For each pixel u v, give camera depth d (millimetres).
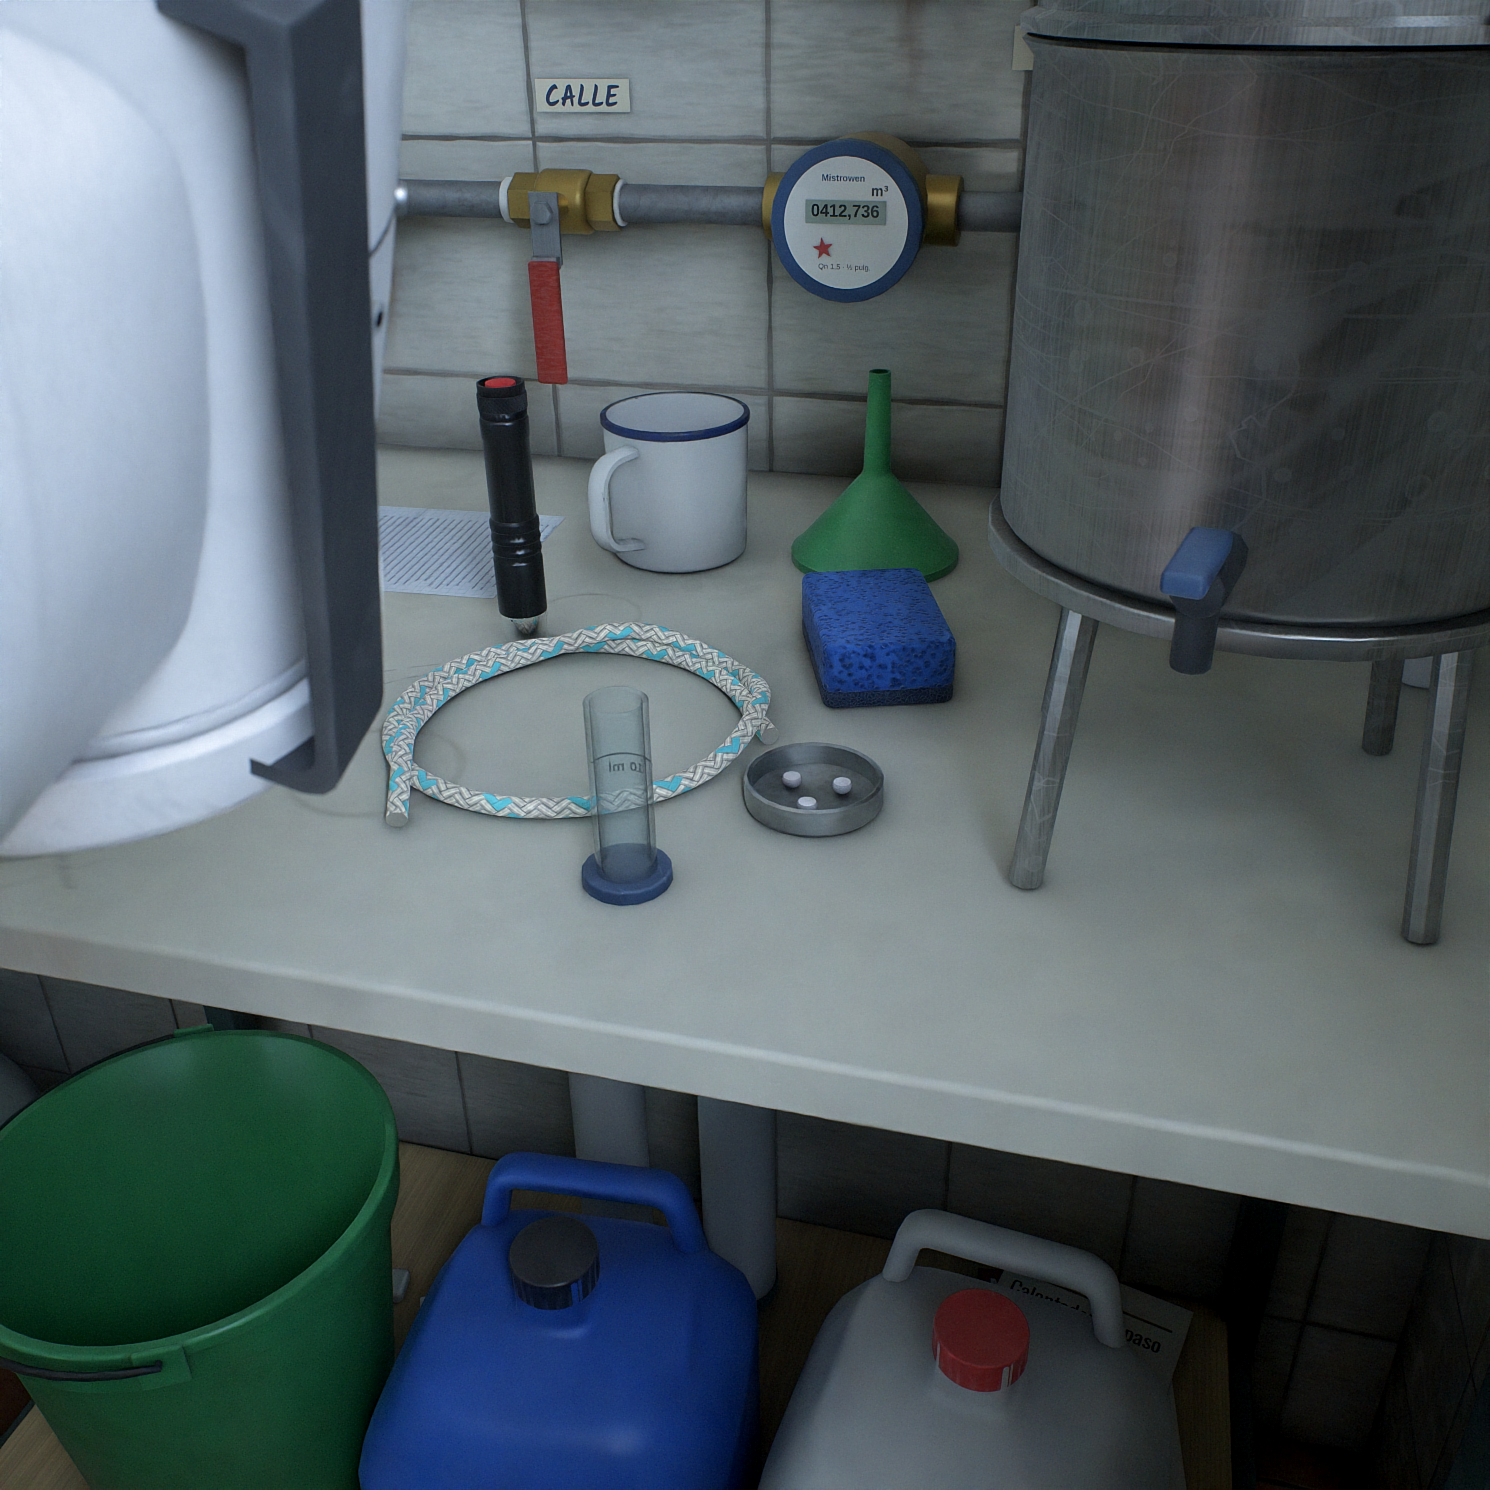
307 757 170
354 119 123
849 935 496
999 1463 734
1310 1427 1230
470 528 851
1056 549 462
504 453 656
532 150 880
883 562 761
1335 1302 1155
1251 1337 1145
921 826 556
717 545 781
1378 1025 450
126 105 110
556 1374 785
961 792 578
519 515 672
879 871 530
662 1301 830
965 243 838
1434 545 410
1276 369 391
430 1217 1254
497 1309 820
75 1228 1023
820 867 533
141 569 125
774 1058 444
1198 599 396
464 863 540
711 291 893
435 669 664
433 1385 788
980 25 781
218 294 126
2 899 525
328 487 138
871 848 543
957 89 800
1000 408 879
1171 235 391
